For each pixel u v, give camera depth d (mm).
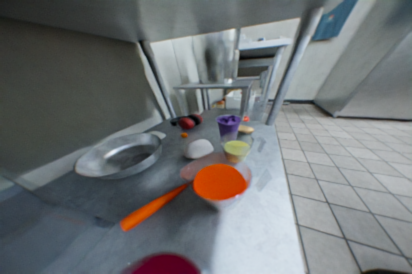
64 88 354
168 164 366
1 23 252
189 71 950
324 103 1562
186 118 533
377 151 839
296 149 908
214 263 173
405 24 820
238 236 199
